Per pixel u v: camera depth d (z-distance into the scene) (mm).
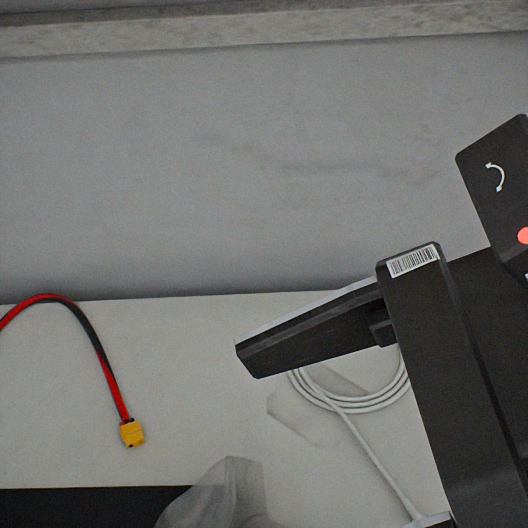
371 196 785
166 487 724
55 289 867
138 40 653
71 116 721
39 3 650
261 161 756
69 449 754
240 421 761
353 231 815
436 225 811
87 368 800
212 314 828
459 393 323
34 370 802
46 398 784
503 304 339
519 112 723
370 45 677
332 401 759
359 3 639
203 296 841
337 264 846
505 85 704
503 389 321
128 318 830
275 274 854
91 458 748
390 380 777
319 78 698
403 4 636
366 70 693
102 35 650
